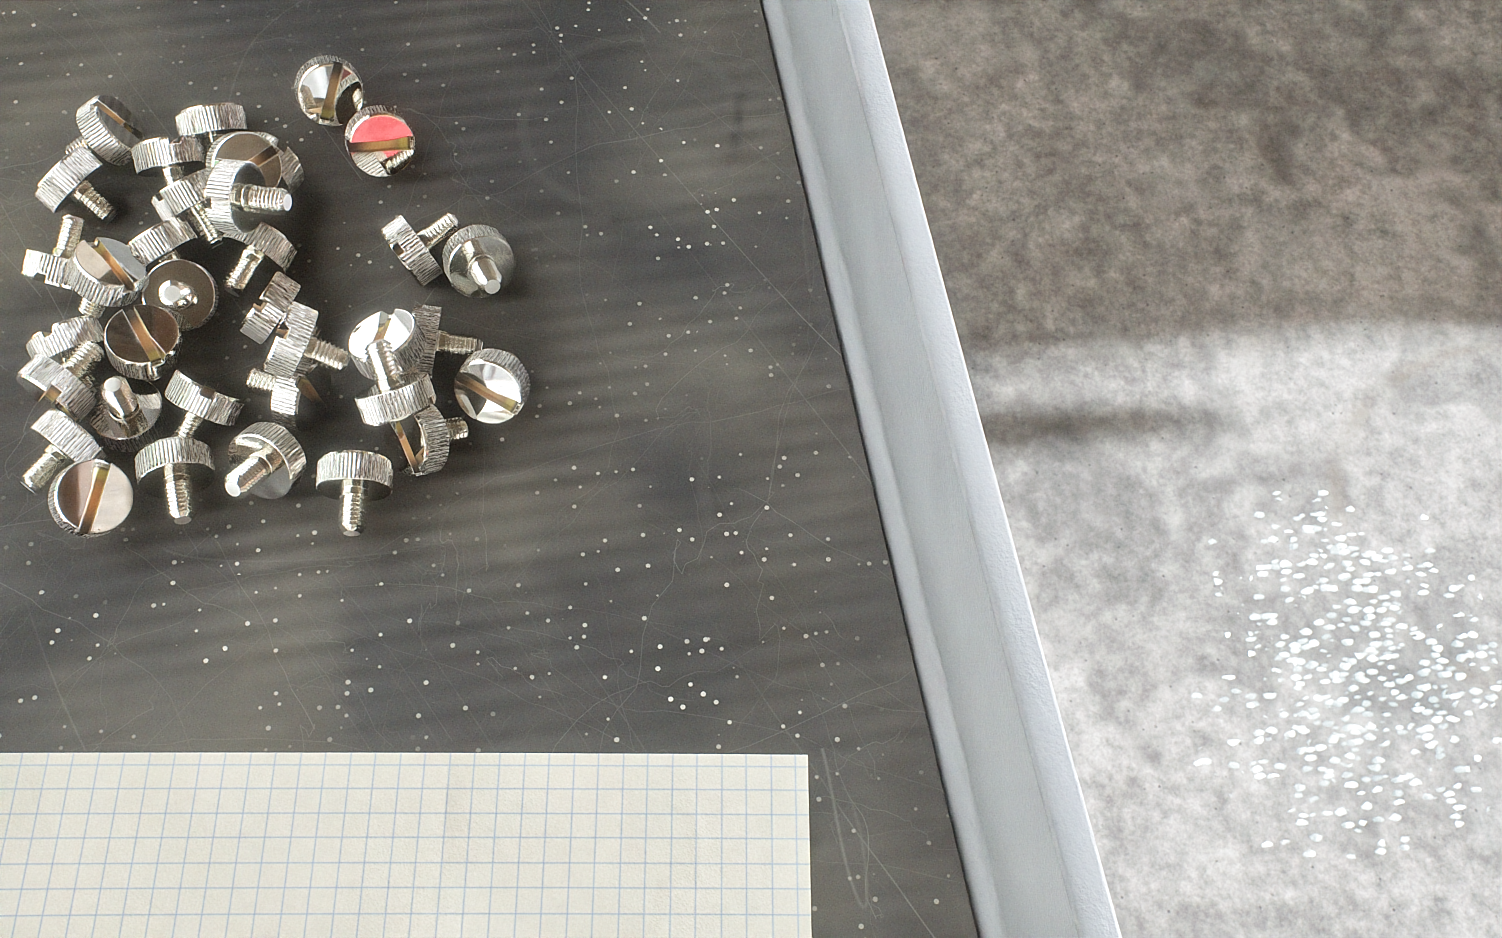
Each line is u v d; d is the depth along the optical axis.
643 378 0.429
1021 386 1.393
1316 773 1.250
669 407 0.425
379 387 0.396
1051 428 1.376
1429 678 1.284
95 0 0.481
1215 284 1.440
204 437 0.420
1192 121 1.517
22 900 0.369
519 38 0.477
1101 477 1.357
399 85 0.469
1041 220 1.467
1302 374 1.401
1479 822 1.236
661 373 0.430
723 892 0.371
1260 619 1.304
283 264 0.432
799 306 0.439
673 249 0.446
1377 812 1.238
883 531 0.411
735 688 0.392
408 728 0.387
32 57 0.472
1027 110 1.521
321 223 0.449
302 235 0.447
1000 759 0.350
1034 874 0.336
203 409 0.408
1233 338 1.416
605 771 0.383
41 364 0.404
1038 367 1.402
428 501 0.413
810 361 0.432
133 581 0.402
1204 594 1.312
